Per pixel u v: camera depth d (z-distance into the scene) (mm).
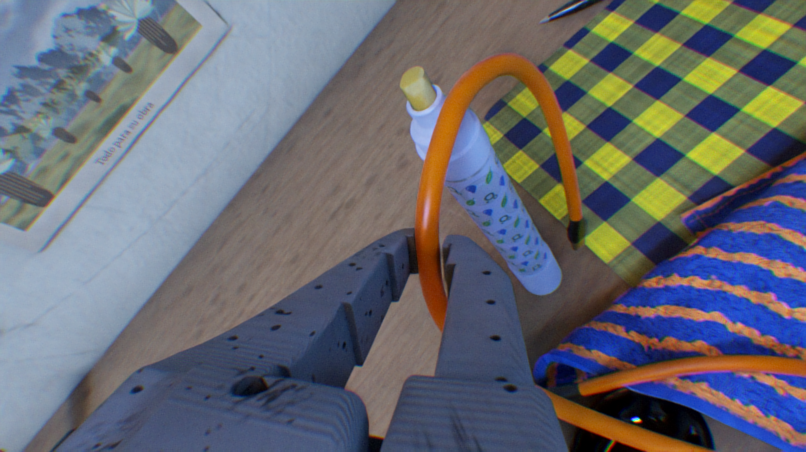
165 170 356
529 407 51
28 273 328
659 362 177
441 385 56
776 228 183
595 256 238
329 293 93
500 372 70
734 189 216
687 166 235
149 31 303
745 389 172
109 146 320
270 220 365
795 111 222
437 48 360
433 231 110
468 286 92
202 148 366
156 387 66
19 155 290
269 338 81
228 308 345
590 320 226
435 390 55
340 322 90
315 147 377
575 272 239
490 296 88
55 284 344
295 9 362
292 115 404
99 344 389
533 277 218
